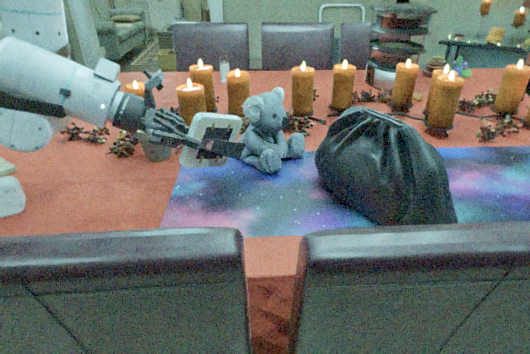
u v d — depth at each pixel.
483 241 0.344
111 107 0.650
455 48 3.161
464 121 1.235
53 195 0.812
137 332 0.411
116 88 0.646
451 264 0.334
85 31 3.052
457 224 0.375
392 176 0.641
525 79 1.154
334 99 1.236
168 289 0.346
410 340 0.453
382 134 0.681
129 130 0.678
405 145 0.654
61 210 0.761
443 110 1.056
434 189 0.610
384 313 0.395
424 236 0.350
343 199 0.777
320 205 0.780
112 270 0.324
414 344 0.463
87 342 0.417
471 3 2.952
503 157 0.991
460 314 0.409
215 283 0.347
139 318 0.387
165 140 0.673
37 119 0.622
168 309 0.379
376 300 0.371
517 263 0.339
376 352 0.473
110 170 0.916
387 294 0.362
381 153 0.676
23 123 0.619
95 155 0.991
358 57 1.931
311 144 1.061
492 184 0.862
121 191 0.828
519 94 1.180
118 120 0.658
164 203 0.786
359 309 0.384
